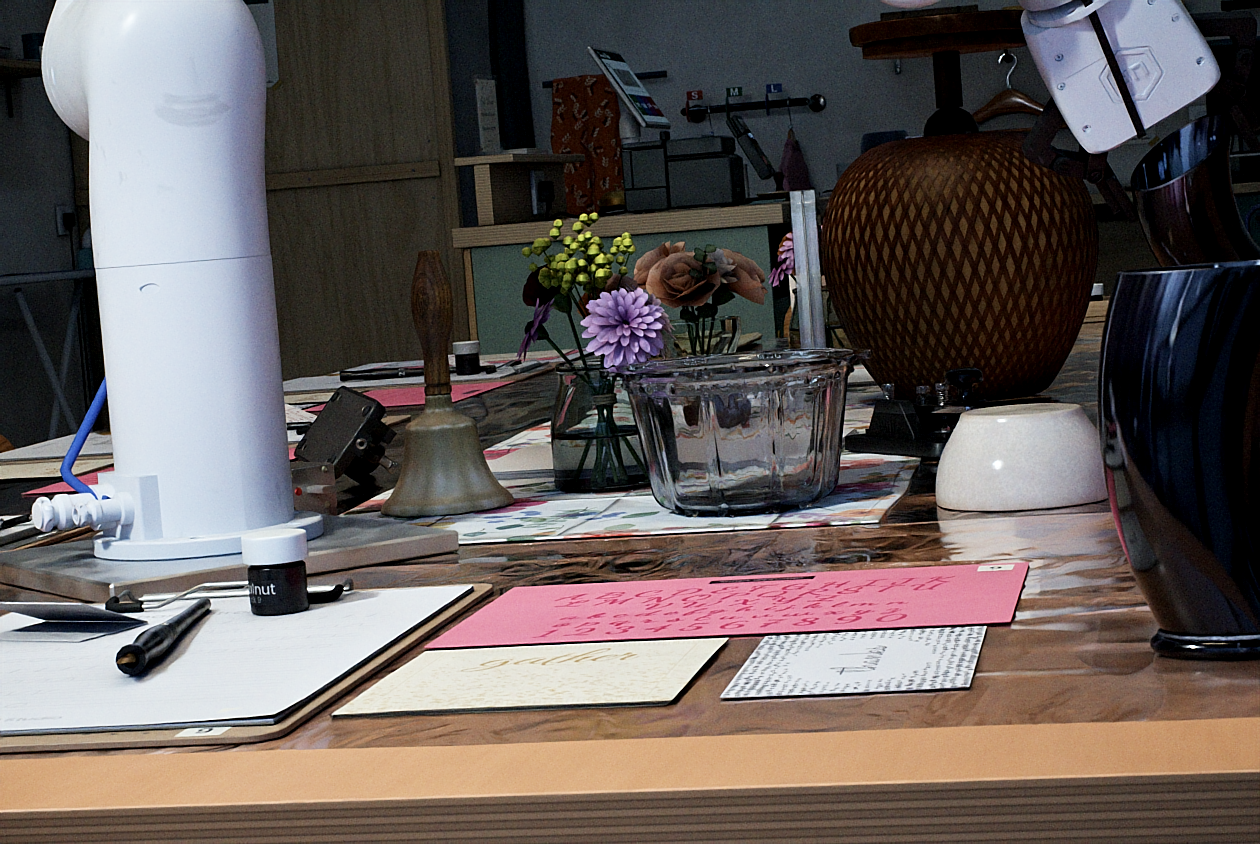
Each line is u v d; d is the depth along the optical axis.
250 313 1.402
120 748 0.937
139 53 1.361
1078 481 1.404
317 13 7.444
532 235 4.664
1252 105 7.854
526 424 2.230
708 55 8.391
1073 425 1.417
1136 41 1.658
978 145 2.043
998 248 2.014
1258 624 0.939
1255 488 0.938
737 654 1.032
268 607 1.193
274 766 0.886
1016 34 2.067
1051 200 2.034
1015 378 2.063
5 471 2.145
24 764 0.924
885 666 0.973
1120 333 0.942
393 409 2.534
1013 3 8.185
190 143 1.376
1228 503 0.936
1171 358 0.931
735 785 0.803
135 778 0.885
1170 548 0.942
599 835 0.812
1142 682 0.912
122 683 1.043
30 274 6.814
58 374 7.451
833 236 2.087
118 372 1.400
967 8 8.053
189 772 0.887
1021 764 0.801
